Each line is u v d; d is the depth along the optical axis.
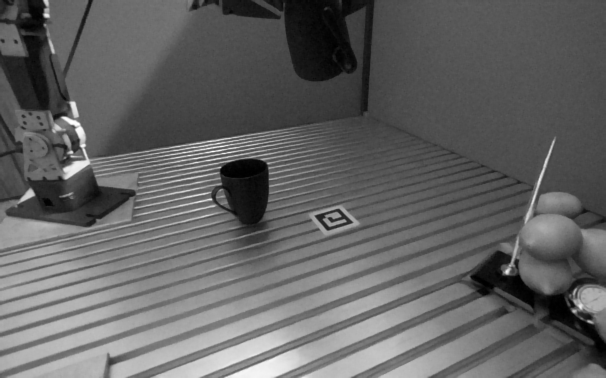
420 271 0.456
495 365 0.326
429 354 0.339
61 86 0.553
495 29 0.663
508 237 0.514
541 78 0.599
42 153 0.548
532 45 0.602
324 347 0.351
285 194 0.667
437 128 0.873
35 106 0.514
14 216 0.609
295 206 0.622
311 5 0.344
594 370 0.263
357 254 0.488
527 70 0.620
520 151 0.667
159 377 0.327
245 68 0.967
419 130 0.942
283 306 0.403
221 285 0.446
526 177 0.666
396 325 0.373
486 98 0.715
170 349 0.355
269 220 0.587
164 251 0.512
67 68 0.620
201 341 0.363
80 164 0.616
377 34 1.034
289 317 0.389
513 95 0.656
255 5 0.376
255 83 0.998
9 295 0.438
